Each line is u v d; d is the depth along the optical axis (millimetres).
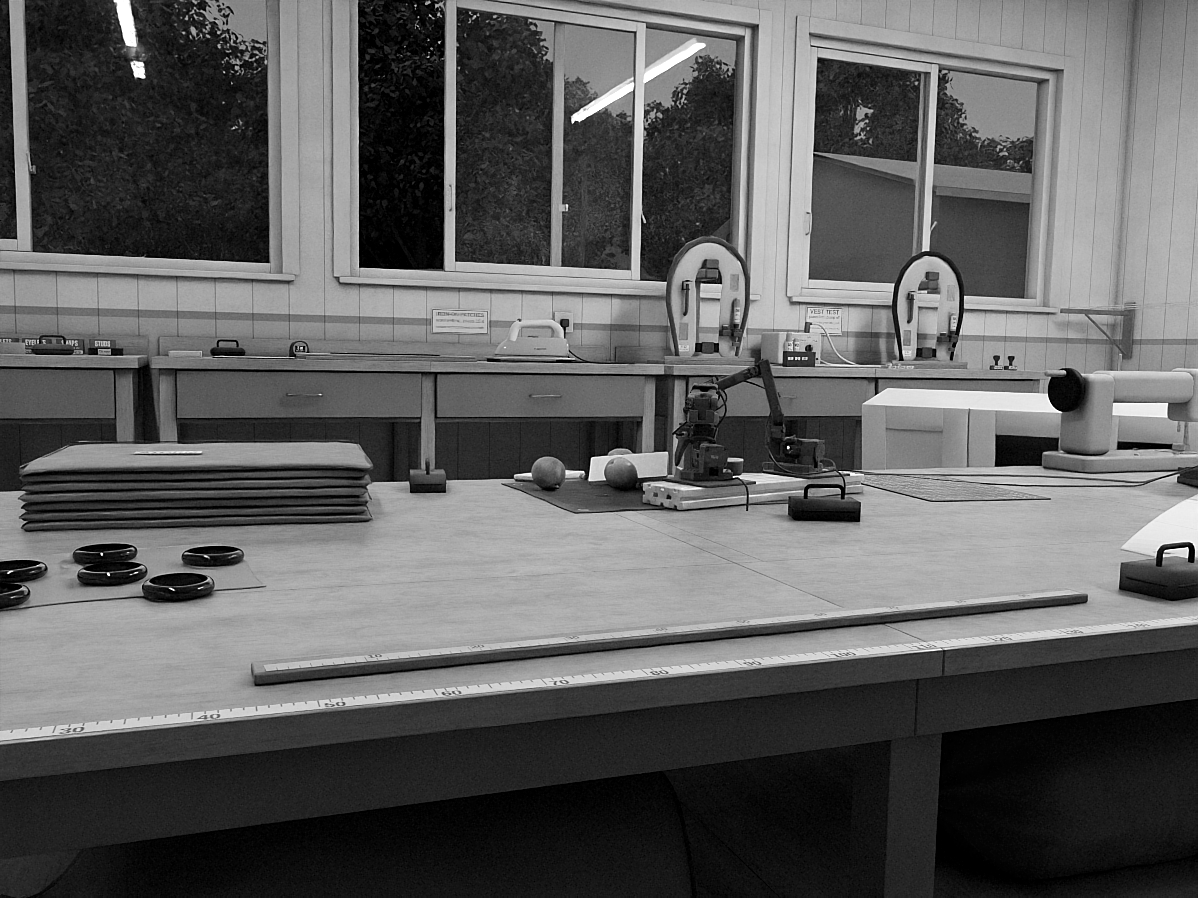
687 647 1074
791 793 1749
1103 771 1424
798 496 1985
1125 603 1310
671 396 4054
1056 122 5312
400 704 888
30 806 830
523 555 1542
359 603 1232
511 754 970
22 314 3741
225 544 1581
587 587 1340
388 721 885
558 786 1208
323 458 1842
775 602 1278
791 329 4859
